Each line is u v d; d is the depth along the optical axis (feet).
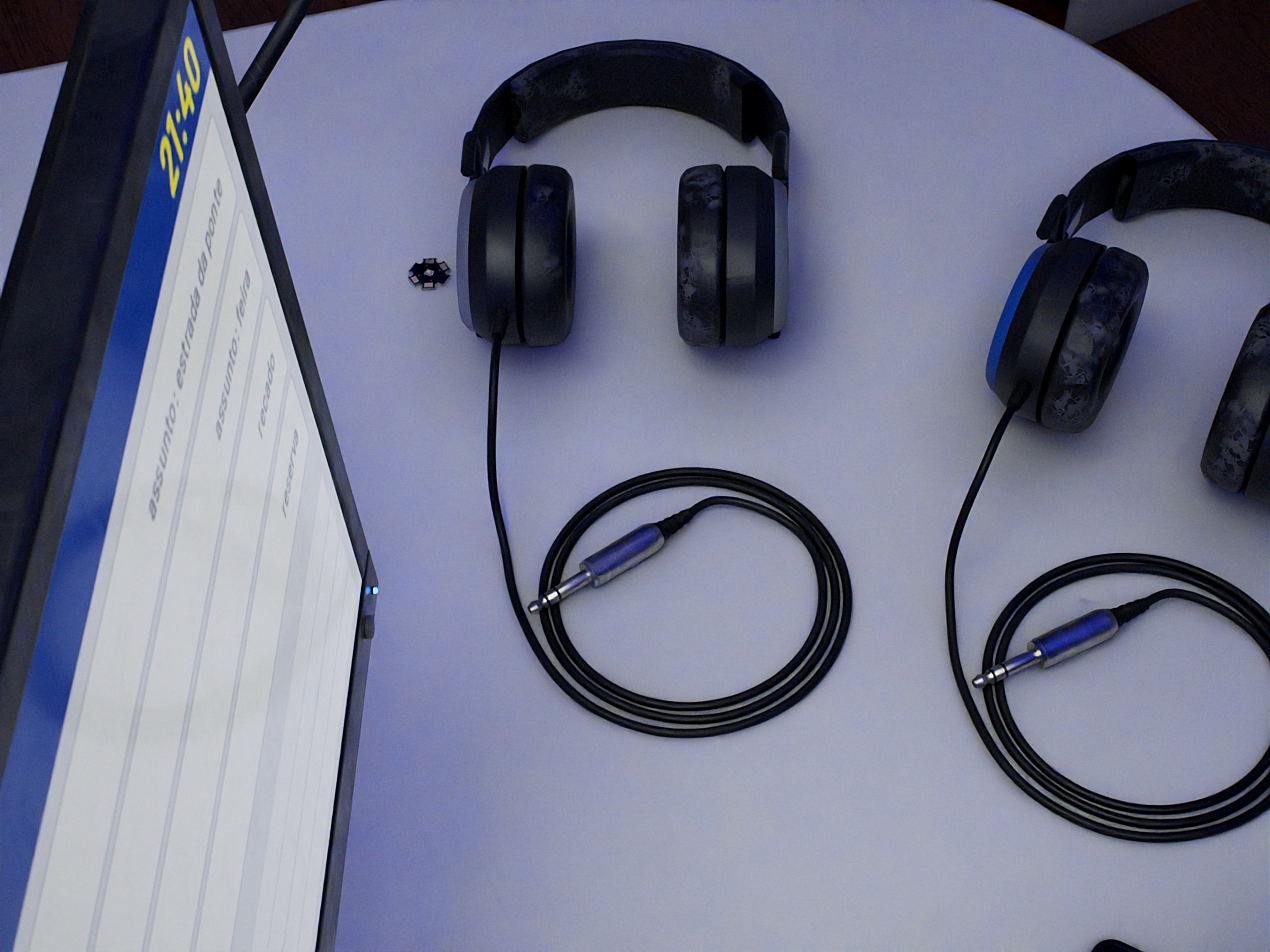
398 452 3.067
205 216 1.766
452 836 2.672
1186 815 2.661
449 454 3.062
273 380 2.003
